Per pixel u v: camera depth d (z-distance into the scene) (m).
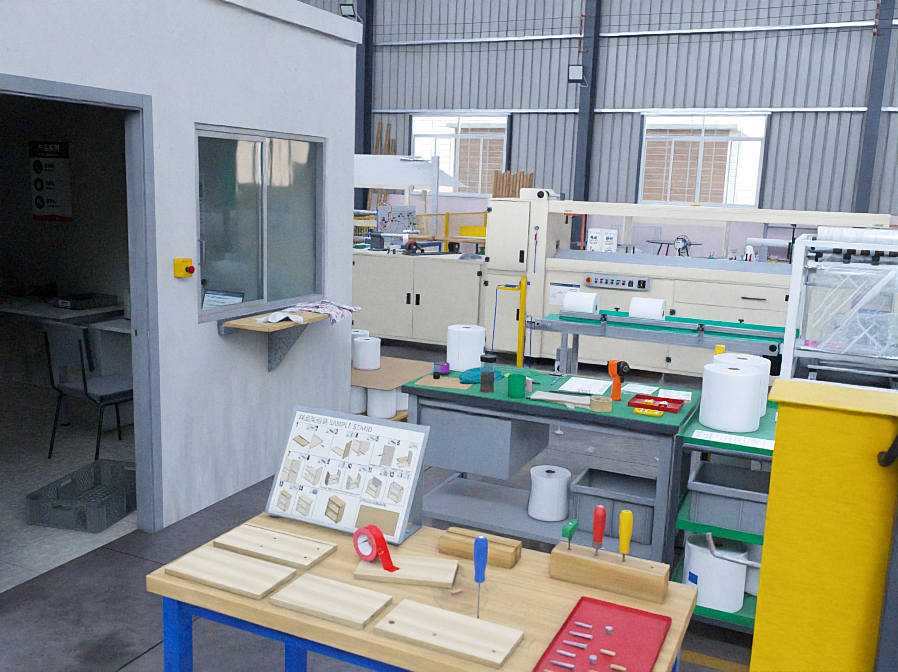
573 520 2.114
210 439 4.500
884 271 4.734
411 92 21.916
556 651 1.762
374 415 5.812
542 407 3.743
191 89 4.092
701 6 18.674
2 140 6.685
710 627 3.474
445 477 5.119
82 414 6.162
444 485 4.473
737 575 3.247
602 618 1.904
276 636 1.935
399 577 2.038
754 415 3.385
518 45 20.538
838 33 17.665
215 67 4.227
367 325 9.084
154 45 3.851
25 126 6.556
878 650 1.587
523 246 8.150
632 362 7.940
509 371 4.403
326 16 4.992
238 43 4.363
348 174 5.452
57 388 5.117
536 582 2.071
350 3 22.274
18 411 6.181
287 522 2.376
